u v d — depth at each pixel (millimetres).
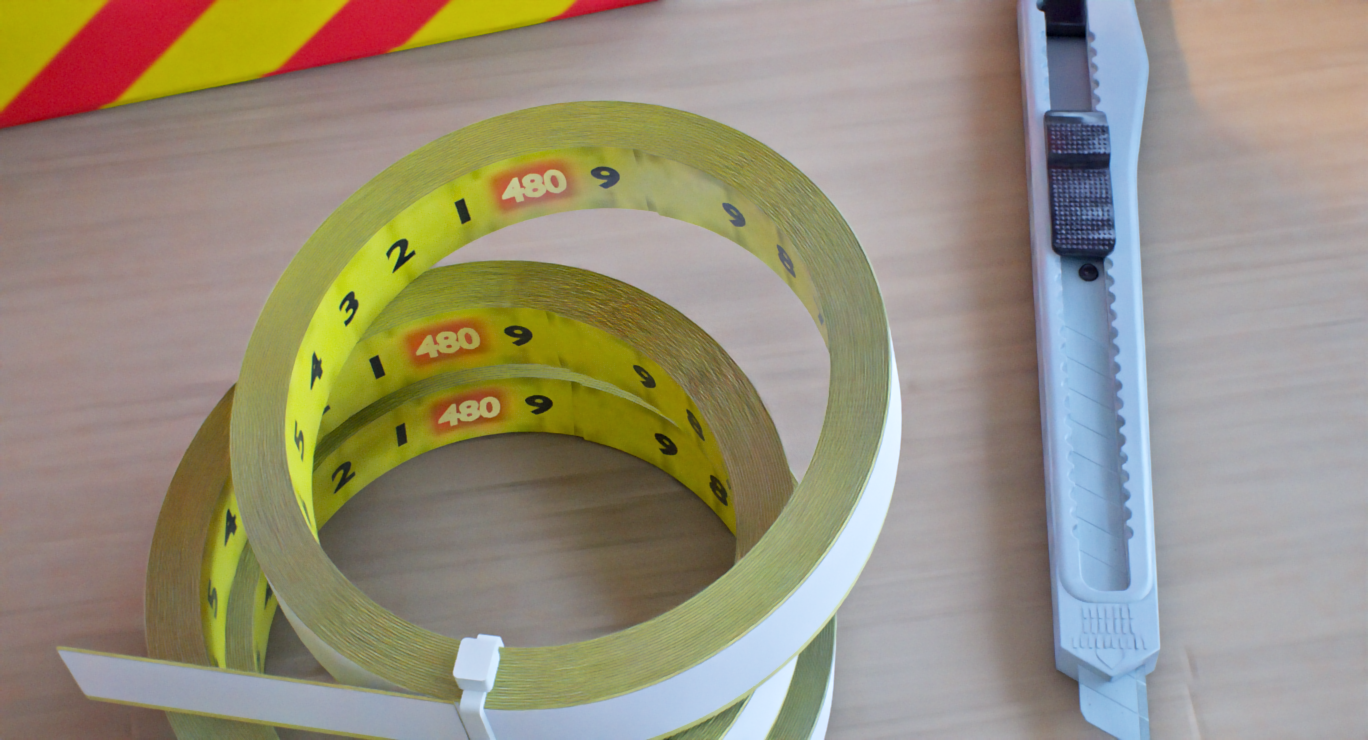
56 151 474
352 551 439
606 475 446
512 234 468
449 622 433
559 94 481
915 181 474
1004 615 435
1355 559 441
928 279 464
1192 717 427
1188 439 451
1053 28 482
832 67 485
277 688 383
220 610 415
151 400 451
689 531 441
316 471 431
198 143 476
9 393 452
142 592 435
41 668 429
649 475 446
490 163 417
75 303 460
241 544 422
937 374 456
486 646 374
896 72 485
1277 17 492
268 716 390
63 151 474
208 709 393
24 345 456
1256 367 457
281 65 479
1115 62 477
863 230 469
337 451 433
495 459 447
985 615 435
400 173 419
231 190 471
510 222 427
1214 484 447
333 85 482
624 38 487
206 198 470
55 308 459
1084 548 435
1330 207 472
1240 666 431
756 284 464
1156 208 472
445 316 423
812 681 413
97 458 446
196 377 454
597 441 448
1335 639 434
